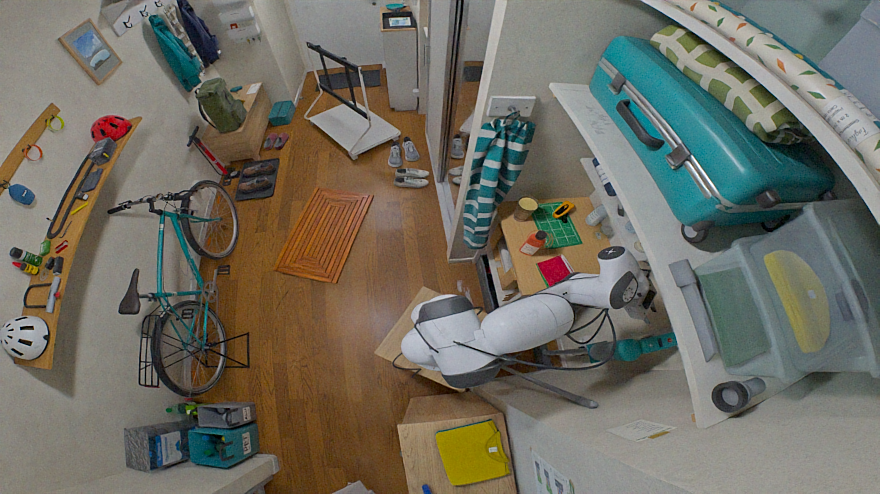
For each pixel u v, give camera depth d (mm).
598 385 1024
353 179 2587
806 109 197
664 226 541
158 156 1732
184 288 1948
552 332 526
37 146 782
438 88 1747
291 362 1875
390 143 2800
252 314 2013
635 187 584
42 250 830
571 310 563
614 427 510
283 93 2850
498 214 1417
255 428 1608
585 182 1329
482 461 887
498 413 1004
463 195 1355
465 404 1313
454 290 2160
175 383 1270
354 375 1860
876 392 194
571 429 564
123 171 1412
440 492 852
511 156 1017
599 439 462
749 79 341
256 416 1679
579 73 723
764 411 332
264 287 2112
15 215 730
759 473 183
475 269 2239
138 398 1246
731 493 172
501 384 1578
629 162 618
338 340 1965
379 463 1589
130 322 1369
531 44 628
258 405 1717
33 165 804
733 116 408
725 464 233
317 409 1738
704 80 419
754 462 209
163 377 1200
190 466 1187
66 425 741
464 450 906
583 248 1330
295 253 2220
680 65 448
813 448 173
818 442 178
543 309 536
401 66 2472
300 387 1800
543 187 1343
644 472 289
